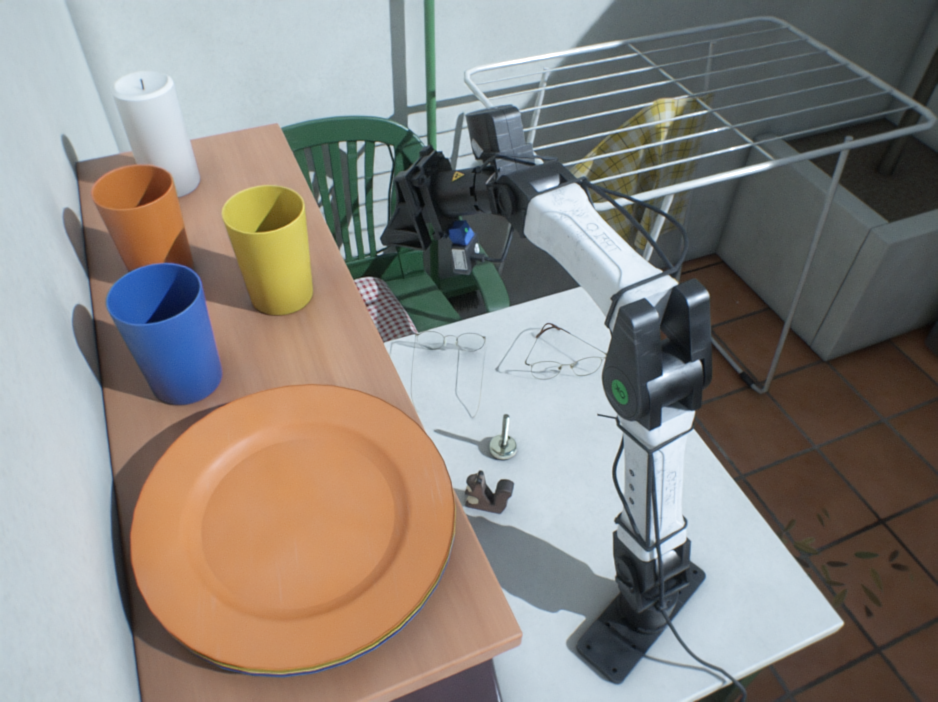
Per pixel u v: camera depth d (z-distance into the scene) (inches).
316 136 62.46
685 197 67.22
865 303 82.22
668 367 28.16
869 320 85.56
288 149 34.70
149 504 20.16
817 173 83.65
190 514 20.32
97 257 29.21
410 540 20.01
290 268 25.71
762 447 79.94
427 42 61.76
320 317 27.16
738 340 90.83
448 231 37.69
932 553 71.66
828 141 92.10
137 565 18.97
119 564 20.17
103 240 29.93
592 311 52.74
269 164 33.83
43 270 21.50
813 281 86.57
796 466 78.33
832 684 63.07
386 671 18.62
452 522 20.26
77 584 15.98
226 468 21.50
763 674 63.56
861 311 83.17
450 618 19.59
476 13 64.12
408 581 19.17
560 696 34.89
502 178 32.43
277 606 18.98
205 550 19.87
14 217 19.93
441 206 36.12
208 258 29.29
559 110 74.88
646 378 27.40
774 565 39.66
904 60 90.25
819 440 80.72
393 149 70.33
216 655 17.61
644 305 26.79
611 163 63.69
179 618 18.18
